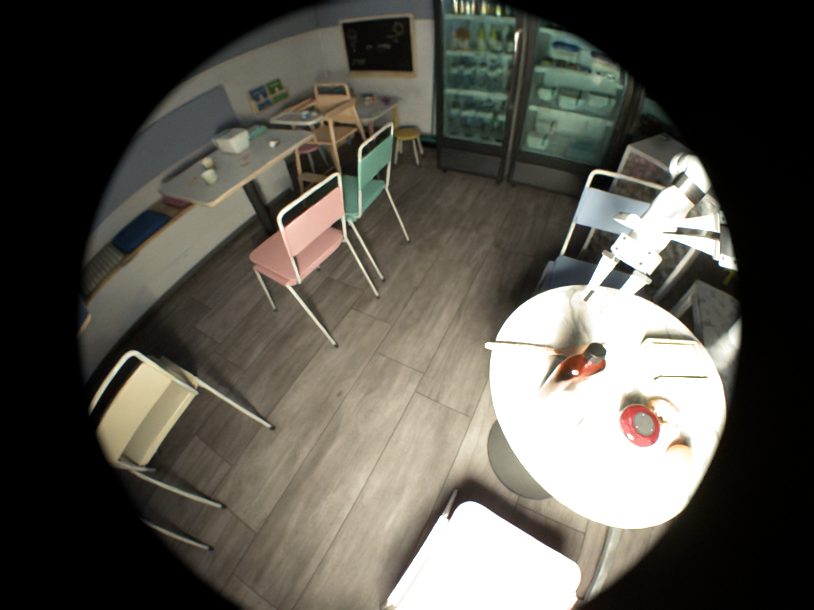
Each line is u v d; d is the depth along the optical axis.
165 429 0.937
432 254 2.013
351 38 2.529
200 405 1.473
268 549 1.074
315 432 1.359
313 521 1.136
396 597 0.648
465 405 1.383
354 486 1.210
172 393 1.009
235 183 1.345
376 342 1.627
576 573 0.625
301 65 2.641
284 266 1.363
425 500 1.161
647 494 0.492
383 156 1.494
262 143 1.626
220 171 1.458
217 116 2.116
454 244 2.057
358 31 2.445
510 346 0.695
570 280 1.183
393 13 2.215
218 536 1.101
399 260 2.003
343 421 1.381
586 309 0.759
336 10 2.342
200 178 1.441
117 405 0.683
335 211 1.249
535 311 0.768
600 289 0.795
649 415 0.510
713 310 0.892
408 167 2.764
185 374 1.073
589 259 1.587
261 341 1.690
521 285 1.791
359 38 2.502
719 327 0.849
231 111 2.201
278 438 1.351
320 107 2.047
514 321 0.754
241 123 2.389
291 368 1.570
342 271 1.981
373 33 2.414
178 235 1.870
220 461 1.296
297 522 1.135
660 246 0.504
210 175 1.340
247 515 1.154
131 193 1.761
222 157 1.578
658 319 0.722
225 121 2.193
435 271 1.916
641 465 0.526
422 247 2.063
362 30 2.424
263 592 0.972
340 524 1.125
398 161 2.855
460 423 1.336
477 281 1.837
